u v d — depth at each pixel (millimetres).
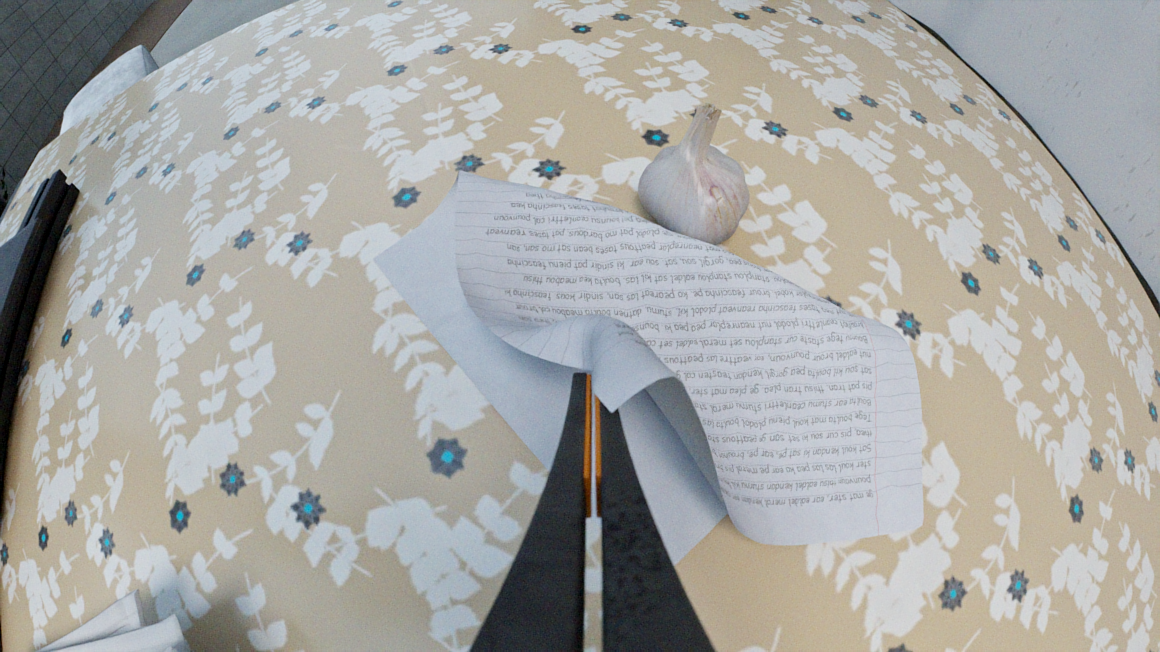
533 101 312
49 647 120
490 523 189
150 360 228
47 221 279
